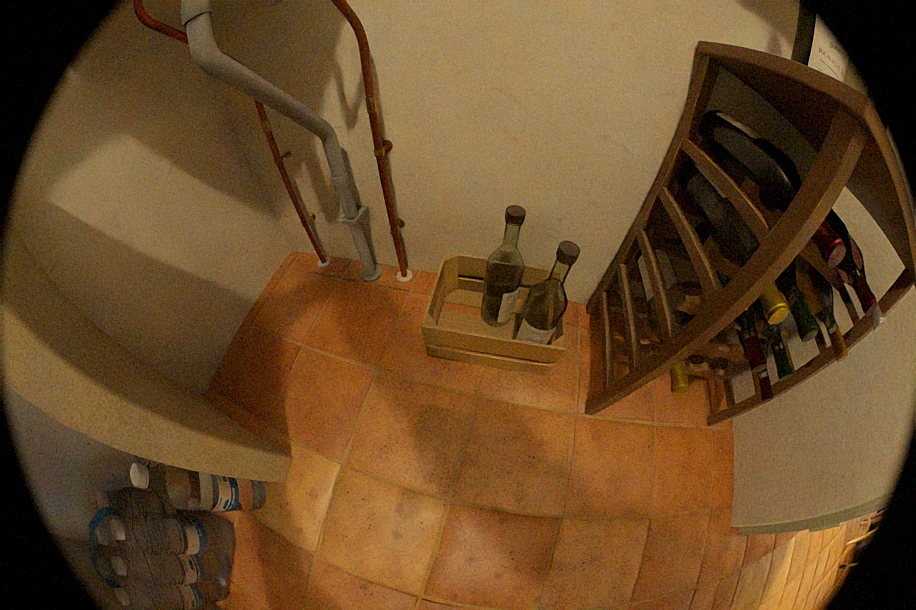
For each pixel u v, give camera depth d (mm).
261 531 342
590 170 388
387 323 639
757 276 140
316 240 724
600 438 486
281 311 656
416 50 274
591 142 346
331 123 403
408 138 419
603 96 274
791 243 95
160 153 235
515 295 536
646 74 215
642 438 476
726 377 443
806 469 152
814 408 189
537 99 313
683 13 100
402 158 458
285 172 481
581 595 294
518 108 334
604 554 343
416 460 469
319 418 504
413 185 509
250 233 595
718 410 488
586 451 473
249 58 250
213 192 426
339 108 374
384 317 648
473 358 557
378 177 506
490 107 344
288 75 304
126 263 235
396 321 647
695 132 231
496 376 569
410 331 627
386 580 325
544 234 536
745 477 335
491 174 452
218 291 526
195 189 369
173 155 271
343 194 490
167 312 369
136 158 180
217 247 492
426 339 524
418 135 411
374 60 291
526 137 374
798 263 207
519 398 541
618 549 344
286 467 423
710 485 381
